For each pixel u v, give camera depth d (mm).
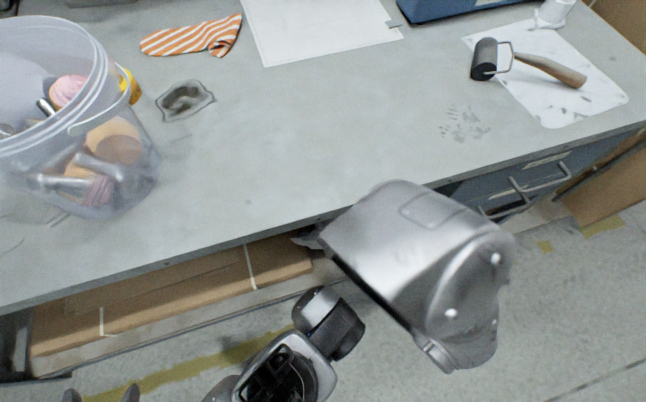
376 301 144
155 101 536
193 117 521
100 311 961
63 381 1076
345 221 166
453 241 140
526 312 1200
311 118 522
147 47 594
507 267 158
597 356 1133
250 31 624
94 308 956
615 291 1240
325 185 463
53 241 419
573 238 1341
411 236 146
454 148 497
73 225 430
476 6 635
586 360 1126
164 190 457
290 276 1039
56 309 963
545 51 605
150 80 559
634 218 1387
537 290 1239
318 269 1098
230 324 1170
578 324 1182
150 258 410
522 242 1330
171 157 483
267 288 1066
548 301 1220
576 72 536
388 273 134
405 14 635
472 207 734
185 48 594
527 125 520
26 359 961
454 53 600
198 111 527
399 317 145
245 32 623
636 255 1309
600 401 1069
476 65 543
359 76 569
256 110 529
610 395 1077
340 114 527
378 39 616
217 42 584
